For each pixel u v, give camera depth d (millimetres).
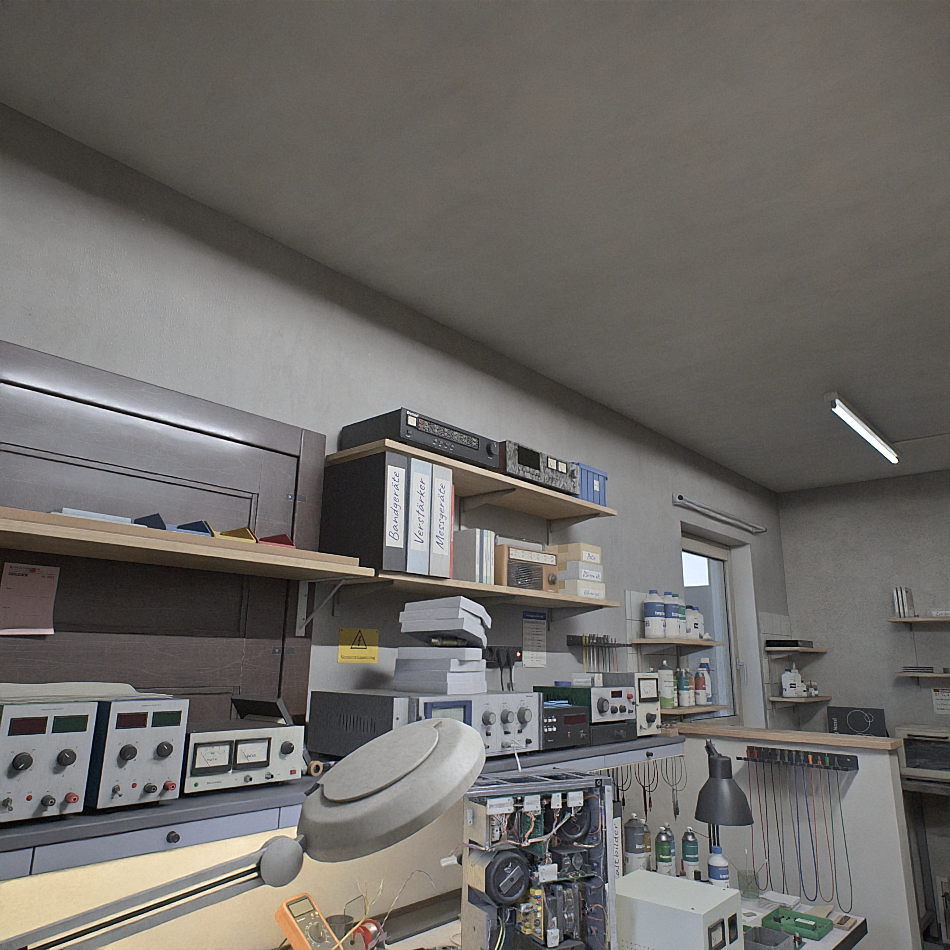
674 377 3106
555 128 1665
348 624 2110
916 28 1389
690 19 1377
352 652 2102
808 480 4802
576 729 2056
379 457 1939
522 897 1455
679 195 1896
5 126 1611
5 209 1584
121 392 1686
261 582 1896
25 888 1348
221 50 1465
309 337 2169
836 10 1353
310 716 1826
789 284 2331
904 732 4008
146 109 1627
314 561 1719
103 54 1480
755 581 4579
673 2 1342
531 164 1787
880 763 2410
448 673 1785
